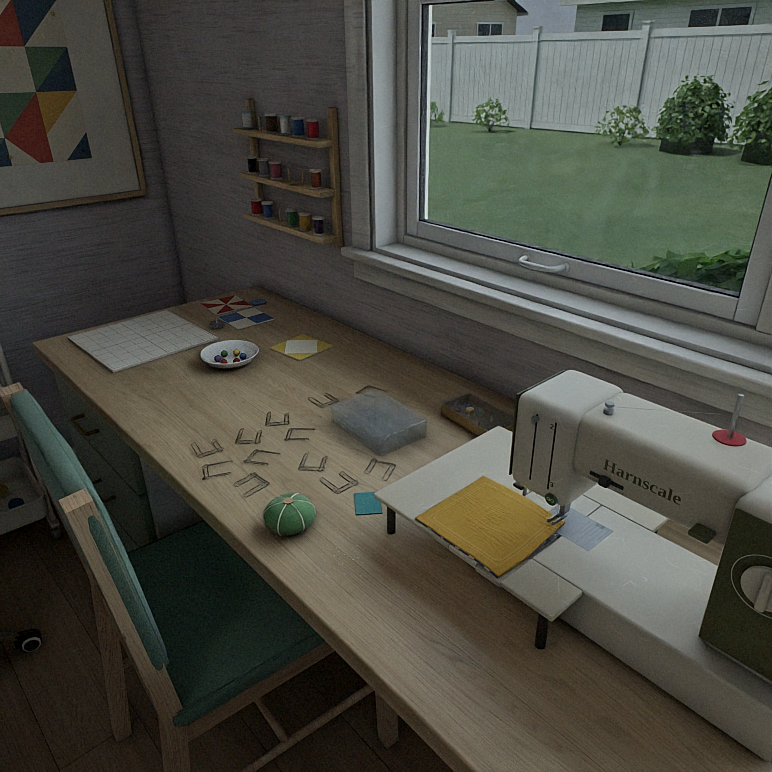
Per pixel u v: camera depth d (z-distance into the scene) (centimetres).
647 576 84.5
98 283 235.5
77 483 88.2
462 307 143.0
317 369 155.9
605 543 90.0
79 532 84.9
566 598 81.2
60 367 158.3
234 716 158.8
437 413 136.7
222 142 199.5
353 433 130.1
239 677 112.8
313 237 167.9
